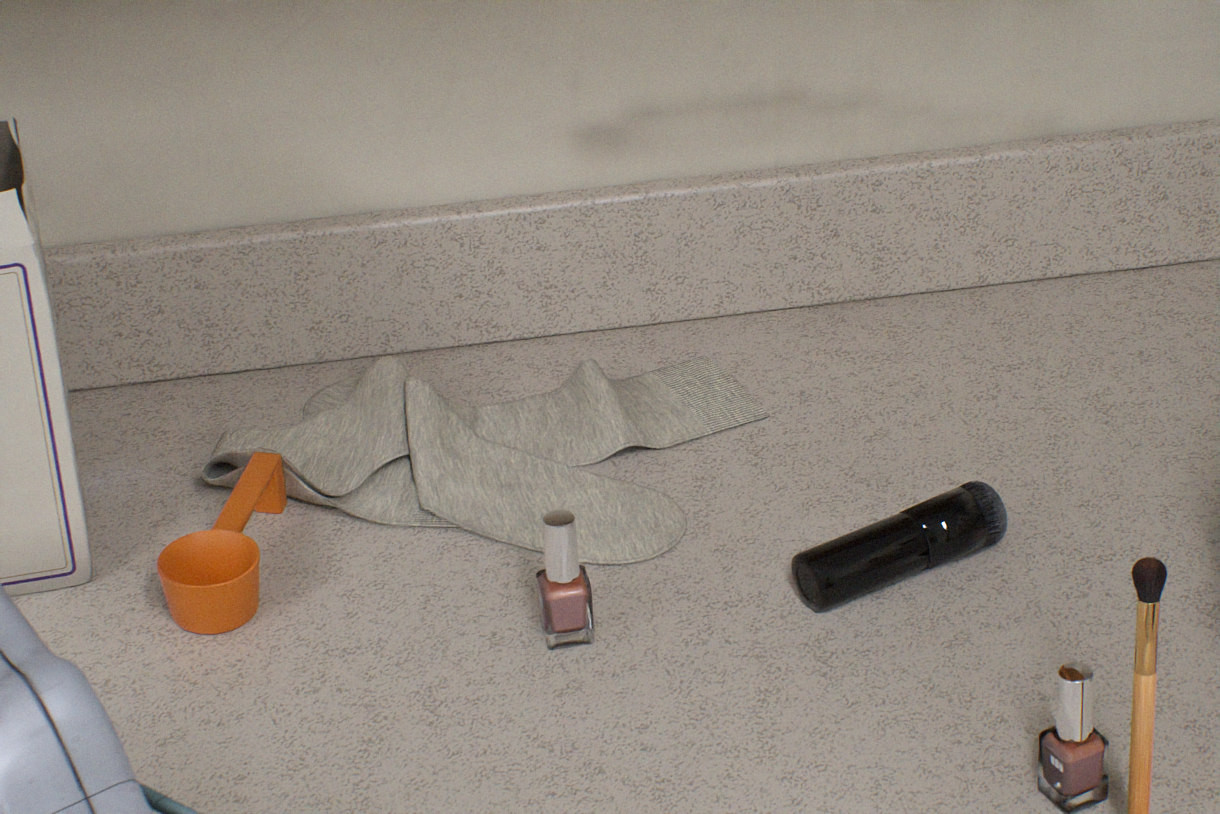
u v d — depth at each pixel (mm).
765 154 1926
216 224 1900
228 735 1630
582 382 1870
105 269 1882
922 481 1793
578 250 1918
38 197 1876
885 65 1906
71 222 1887
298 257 1895
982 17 1899
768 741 1603
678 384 1889
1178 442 1813
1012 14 1900
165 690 1665
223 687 1665
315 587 1737
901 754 1588
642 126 1905
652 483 1806
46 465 1707
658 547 1748
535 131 1897
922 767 1579
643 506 1782
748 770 1584
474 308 1928
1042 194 1941
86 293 1888
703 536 1759
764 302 1953
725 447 1833
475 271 1916
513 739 1615
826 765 1584
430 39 1858
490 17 1856
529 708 1636
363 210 1909
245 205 1896
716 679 1648
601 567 1739
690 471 1814
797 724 1613
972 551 1722
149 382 1928
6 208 1632
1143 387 1864
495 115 1888
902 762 1583
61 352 1906
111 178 1876
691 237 1924
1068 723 1523
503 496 1797
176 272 1889
